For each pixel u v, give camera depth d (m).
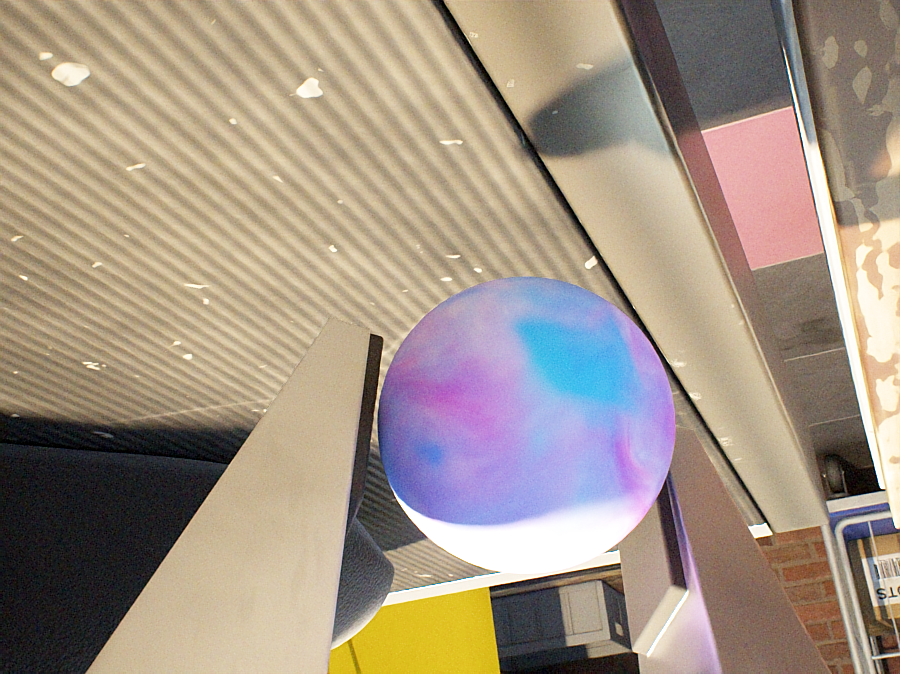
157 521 0.299
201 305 0.238
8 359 0.251
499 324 0.140
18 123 0.177
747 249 2.082
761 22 1.503
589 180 0.211
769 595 0.143
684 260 0.244
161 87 0.173
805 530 3.991
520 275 0.241
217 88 0.175
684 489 0.156
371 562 0.358
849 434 3.152
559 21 0.170
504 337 0.138
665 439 0.144
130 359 0.258
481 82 0.180
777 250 2.099
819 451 3.267
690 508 0.153
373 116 0.185
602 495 0.138
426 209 0.213
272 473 0.130
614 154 0.204
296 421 0.139
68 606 0.282
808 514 0.457
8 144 0.182
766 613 0.140
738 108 1.674
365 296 0.242
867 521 3.251
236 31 0.164
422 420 0.139
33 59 0.165
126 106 0.176
